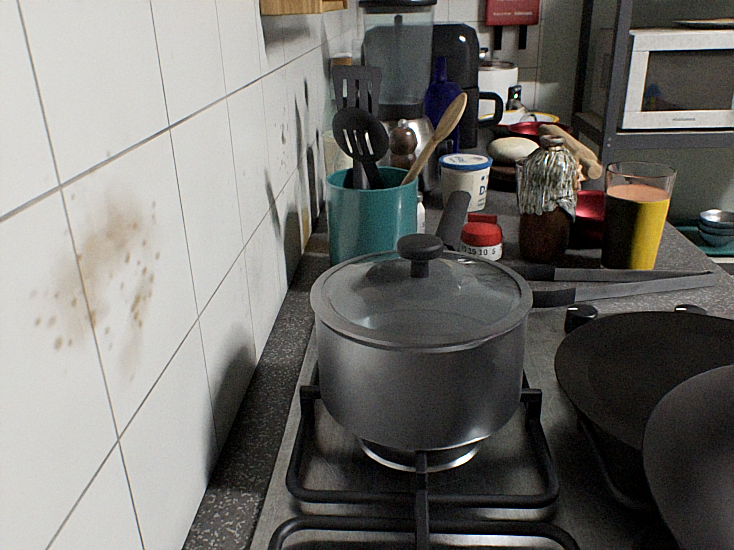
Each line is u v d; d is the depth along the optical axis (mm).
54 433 294
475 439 480
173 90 444
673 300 803
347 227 800
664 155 2189
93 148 331
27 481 273
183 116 464
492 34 2064
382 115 1216
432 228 1082
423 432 468
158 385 416
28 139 274
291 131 895
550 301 790
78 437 315
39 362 282
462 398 460
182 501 461
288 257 871
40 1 283
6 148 259
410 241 497
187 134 472
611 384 546
